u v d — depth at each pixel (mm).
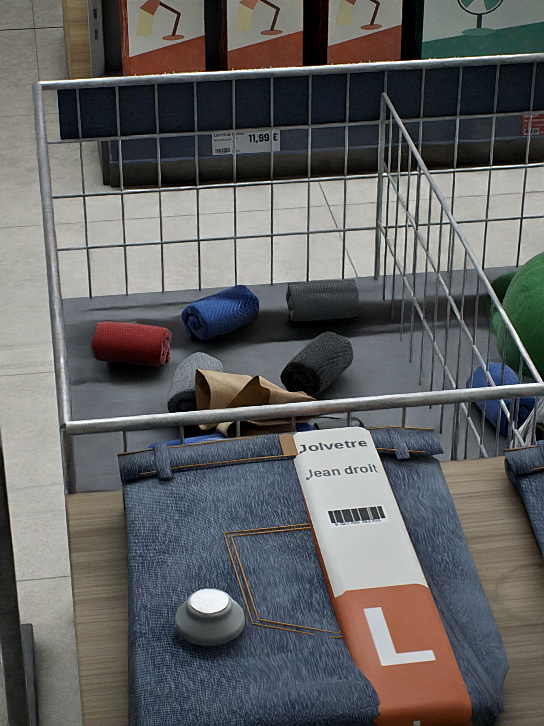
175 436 1928
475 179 3770
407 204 2012
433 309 2179
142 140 3645
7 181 3761
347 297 2113
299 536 1251
